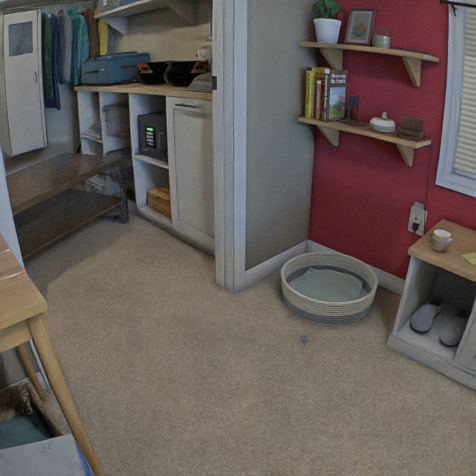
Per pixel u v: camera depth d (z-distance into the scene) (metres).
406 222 1.794
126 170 2.813
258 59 1.577
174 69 1.993
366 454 1.113
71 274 2.078
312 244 2.262
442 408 1.248
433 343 1.468
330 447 1.152
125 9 2.410
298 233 2.201
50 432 1.029
